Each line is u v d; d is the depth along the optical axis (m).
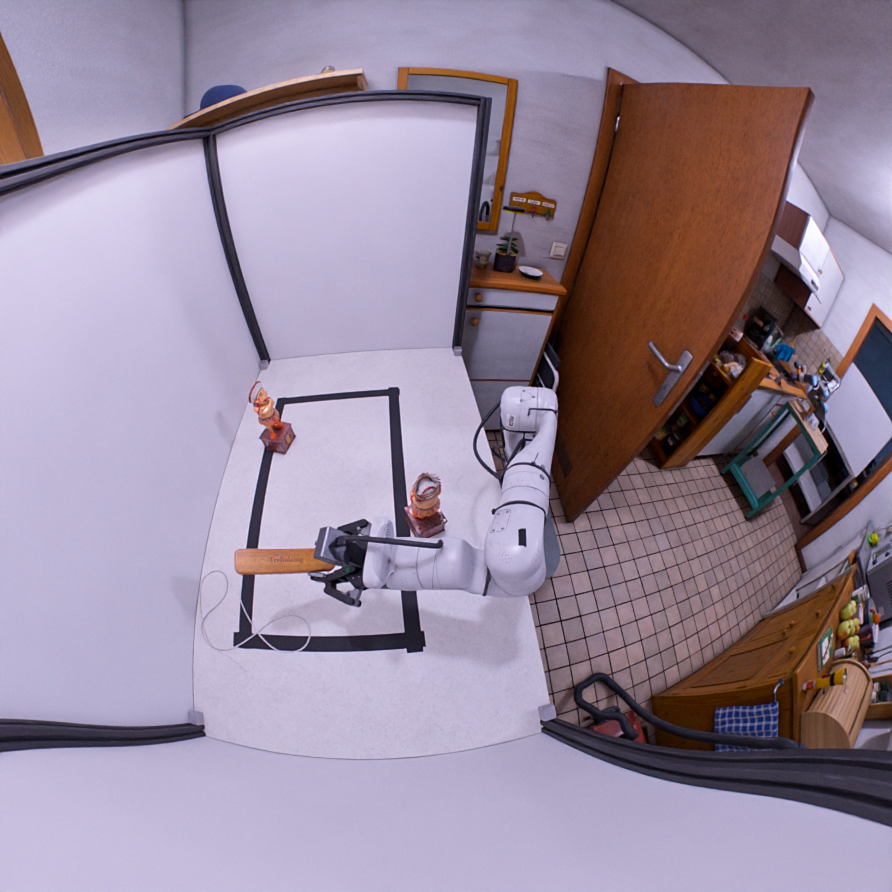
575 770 0.236
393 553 0.371
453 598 0.605
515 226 1.081
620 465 1.059
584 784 0.191
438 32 0.345
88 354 0.269
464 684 0.496
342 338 1.043
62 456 0.224
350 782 0.282
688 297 0.638
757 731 0.265
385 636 0.548
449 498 0.752
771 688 0.333
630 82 0.402
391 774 0.321
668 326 0.748
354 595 0.397
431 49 0.423
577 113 0.626
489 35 0.349
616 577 1.317
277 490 0.732
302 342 1.026
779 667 0.382
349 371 1.027
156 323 0.445
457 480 0.785
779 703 0.263
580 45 0.309
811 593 0.685
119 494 0.354
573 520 1.473
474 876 0.068
